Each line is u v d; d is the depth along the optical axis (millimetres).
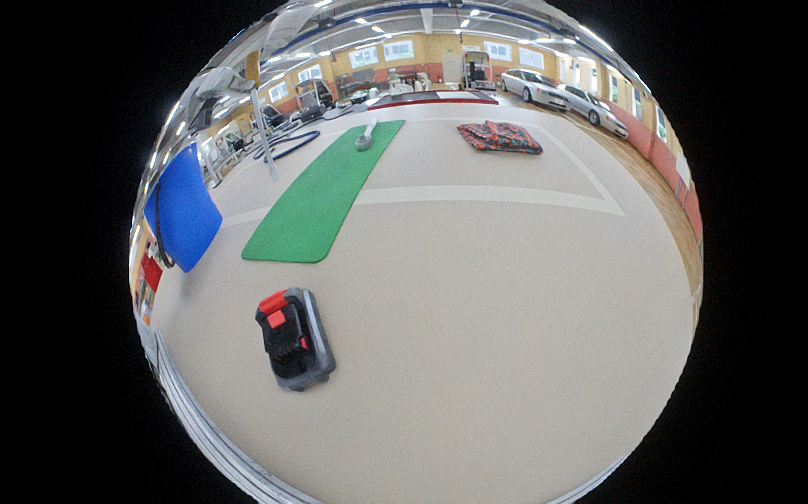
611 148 2709
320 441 114
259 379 148
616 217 230
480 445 107
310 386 148
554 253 206
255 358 163
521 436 104
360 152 424
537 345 151
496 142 357
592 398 104
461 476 90
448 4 1777
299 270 233
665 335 92
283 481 70
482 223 245
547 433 99
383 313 189
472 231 239
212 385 130
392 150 412
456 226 246
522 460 89
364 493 80
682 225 1077
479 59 3361
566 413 105
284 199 348
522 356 148
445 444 112
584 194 270
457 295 192
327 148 494
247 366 156
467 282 199
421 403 136
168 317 198
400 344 169
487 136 388
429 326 176
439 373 150
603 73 2605
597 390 106
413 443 115
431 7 2008
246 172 610
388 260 226
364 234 256
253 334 182
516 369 142
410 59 8067
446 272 208
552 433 97
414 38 6746
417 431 122
